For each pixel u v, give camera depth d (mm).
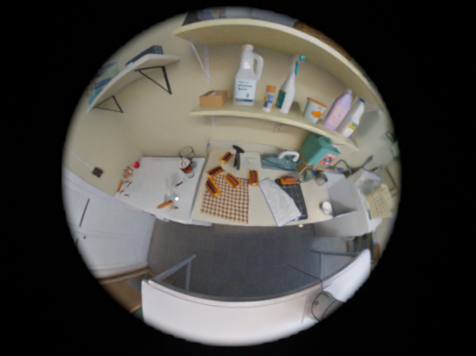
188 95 411
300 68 221
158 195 569
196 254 978
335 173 708
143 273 581
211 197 530
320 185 562
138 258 674
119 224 558
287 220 450
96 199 342
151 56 105
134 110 424
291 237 1095
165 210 516
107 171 461
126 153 663
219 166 600
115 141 504
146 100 387
